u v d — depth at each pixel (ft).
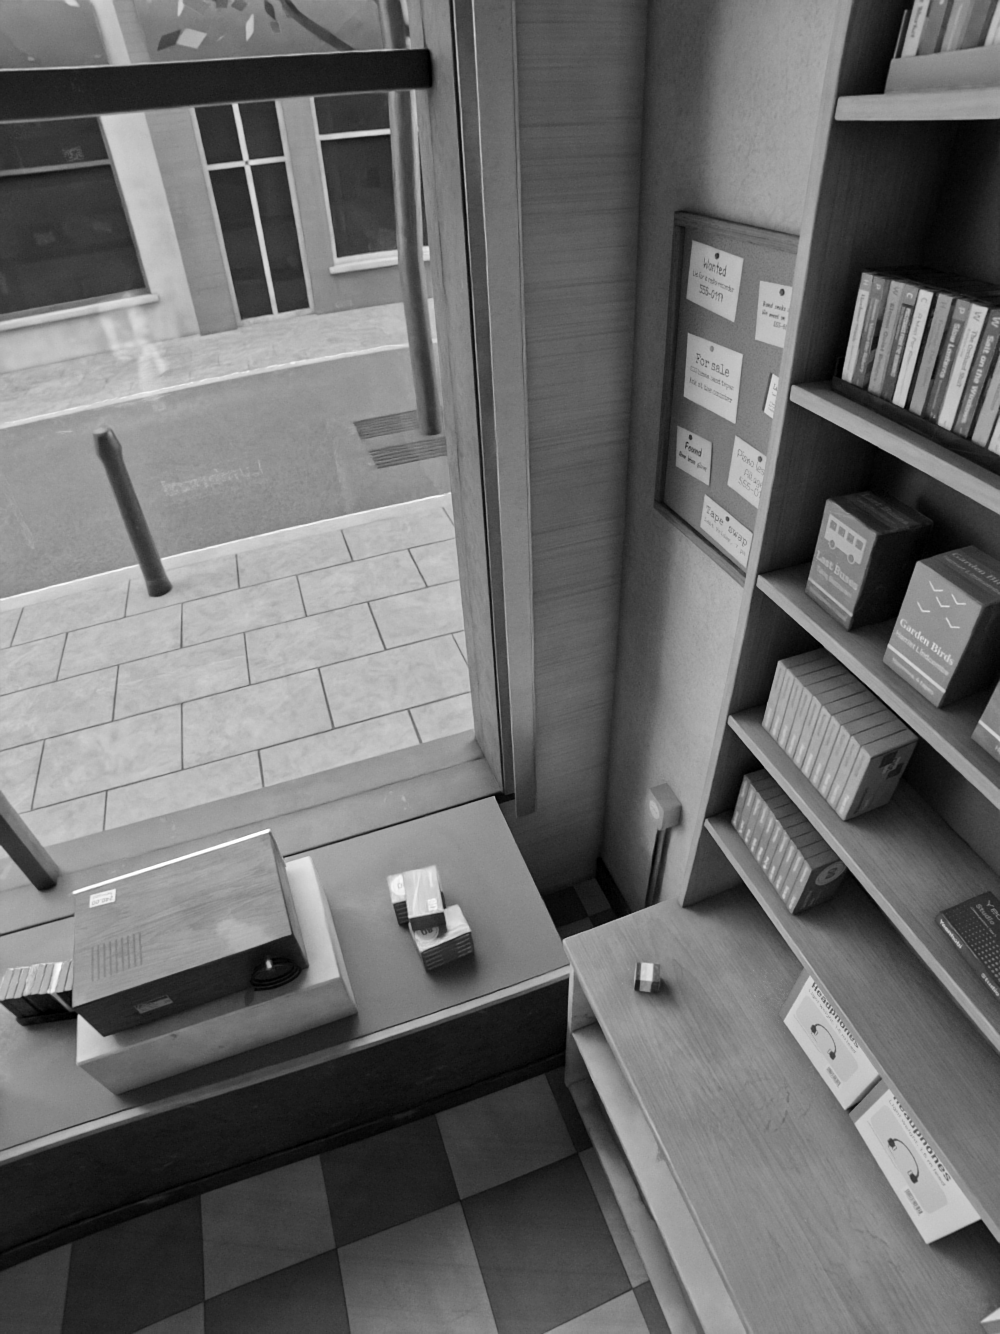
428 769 6.125
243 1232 4.851
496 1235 4.812
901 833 2.534
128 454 17.125
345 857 5.443
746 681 2.984
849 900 3.112
